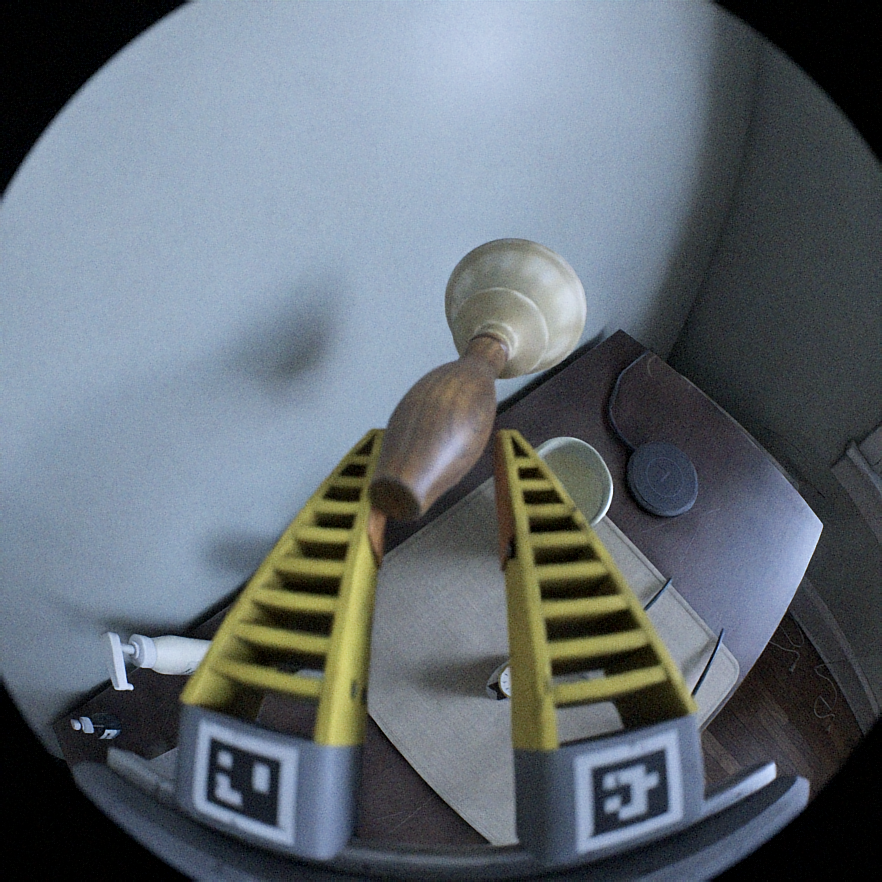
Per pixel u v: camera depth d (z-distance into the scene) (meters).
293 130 0.126
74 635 0.206
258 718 0.282
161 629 0.322
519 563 0.067
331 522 0.079
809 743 0.506
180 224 0.124
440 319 0.303
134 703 0.267
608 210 0.326
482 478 0.415
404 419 0.082
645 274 0.495
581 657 0.053
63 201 0.063
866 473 0.454
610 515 0.376
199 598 0.340
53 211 0.062
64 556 0.167
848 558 0.585
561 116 0.202
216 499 0.270
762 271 0.563
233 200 0.136
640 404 0.445
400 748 0.265
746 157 0.407
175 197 0.112
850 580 0.581
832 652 0.661
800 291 0.495
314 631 0.067
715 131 0.309
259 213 0.151
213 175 0.118
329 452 0.331
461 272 0.186
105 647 0.162
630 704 0.055
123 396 0.158
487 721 0.276
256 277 0.177
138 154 0.080
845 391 0.485
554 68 0.161
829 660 0.676
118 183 0.083
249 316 0.192
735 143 0.363
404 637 0.327
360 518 0.074
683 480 0.375
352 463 0.088
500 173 0.223
